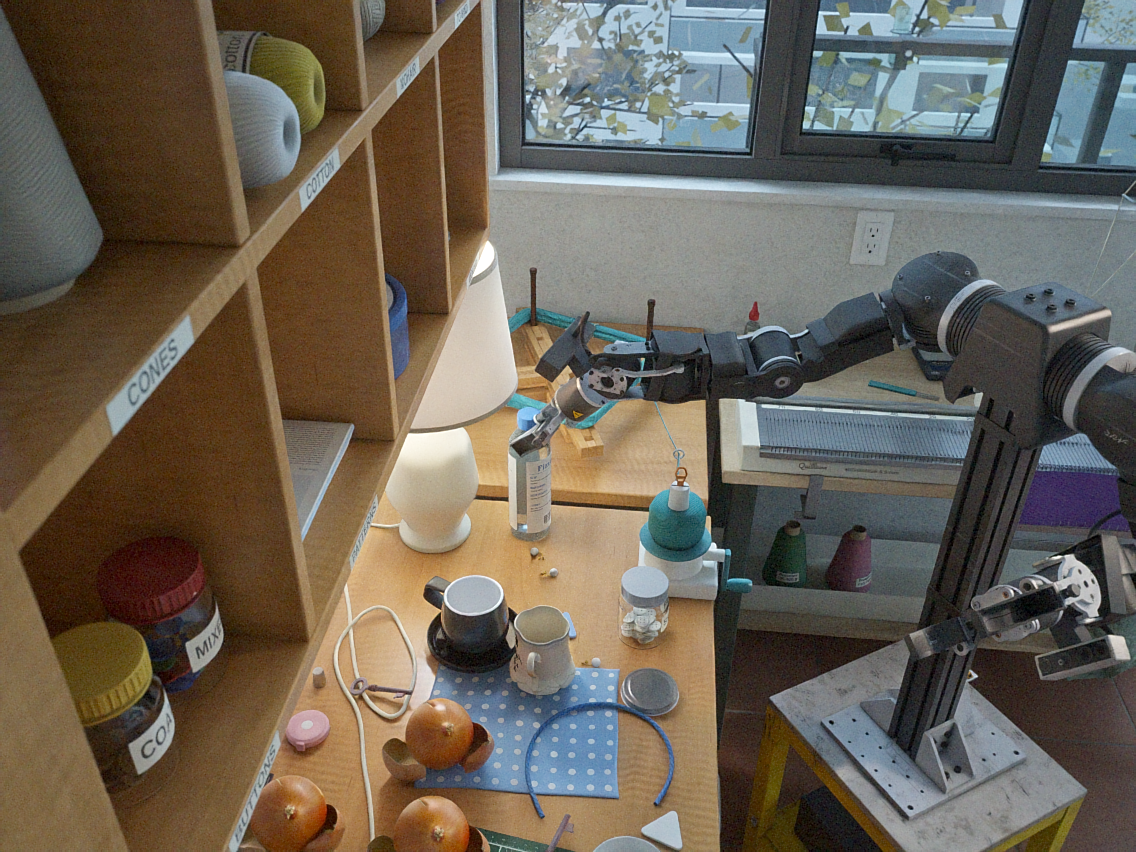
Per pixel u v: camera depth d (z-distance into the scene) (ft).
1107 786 6.904
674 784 3.944
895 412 5.918
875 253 6.695
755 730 7.261
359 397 3.006
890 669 5.671
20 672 1.143
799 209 6.607
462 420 4.382
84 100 1.716
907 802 4.916
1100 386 3.583
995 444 4.124
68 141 1.759
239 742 2.148
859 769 5.111
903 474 5.615
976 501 4.295
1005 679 7.691
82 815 1.296
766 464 5.670
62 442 1.323
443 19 3.396
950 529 4.474
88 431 1.365
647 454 5.786
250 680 2.291
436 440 4.743
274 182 2.068
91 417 1.376
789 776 6.939
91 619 2.421
